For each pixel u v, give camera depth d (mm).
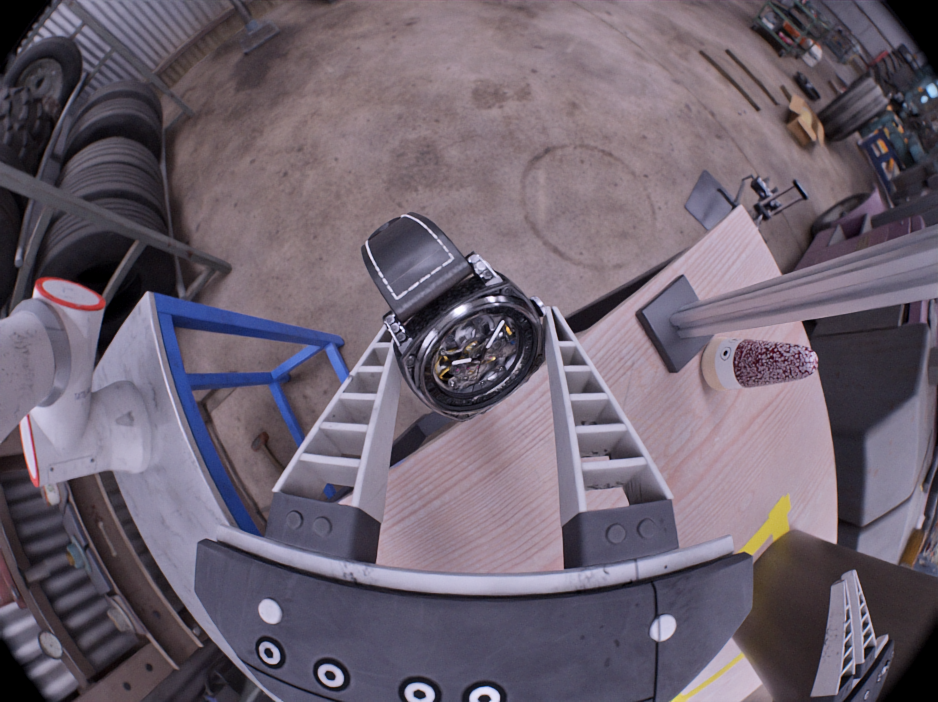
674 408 232
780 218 1129
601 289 1143
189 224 1220
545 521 232
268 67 1266
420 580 56
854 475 246
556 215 1160
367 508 68
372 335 1159
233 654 287
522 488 233
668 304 224
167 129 1182
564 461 76
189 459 303
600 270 1146
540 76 1196
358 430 77
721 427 230
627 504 230
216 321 481
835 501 213
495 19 1229
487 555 232
